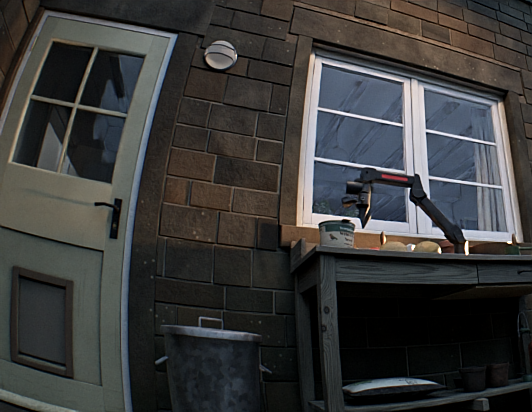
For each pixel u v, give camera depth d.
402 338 2.051
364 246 2.123
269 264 1.831
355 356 1.874
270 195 1.969
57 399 0.917
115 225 1.440
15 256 1.033
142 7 1.838
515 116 3.210
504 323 2.432
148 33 1.844
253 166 1.972
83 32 1.580
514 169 3.080
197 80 1.938
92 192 1.414
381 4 2.912
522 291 2.214
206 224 1.717
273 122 2.125
